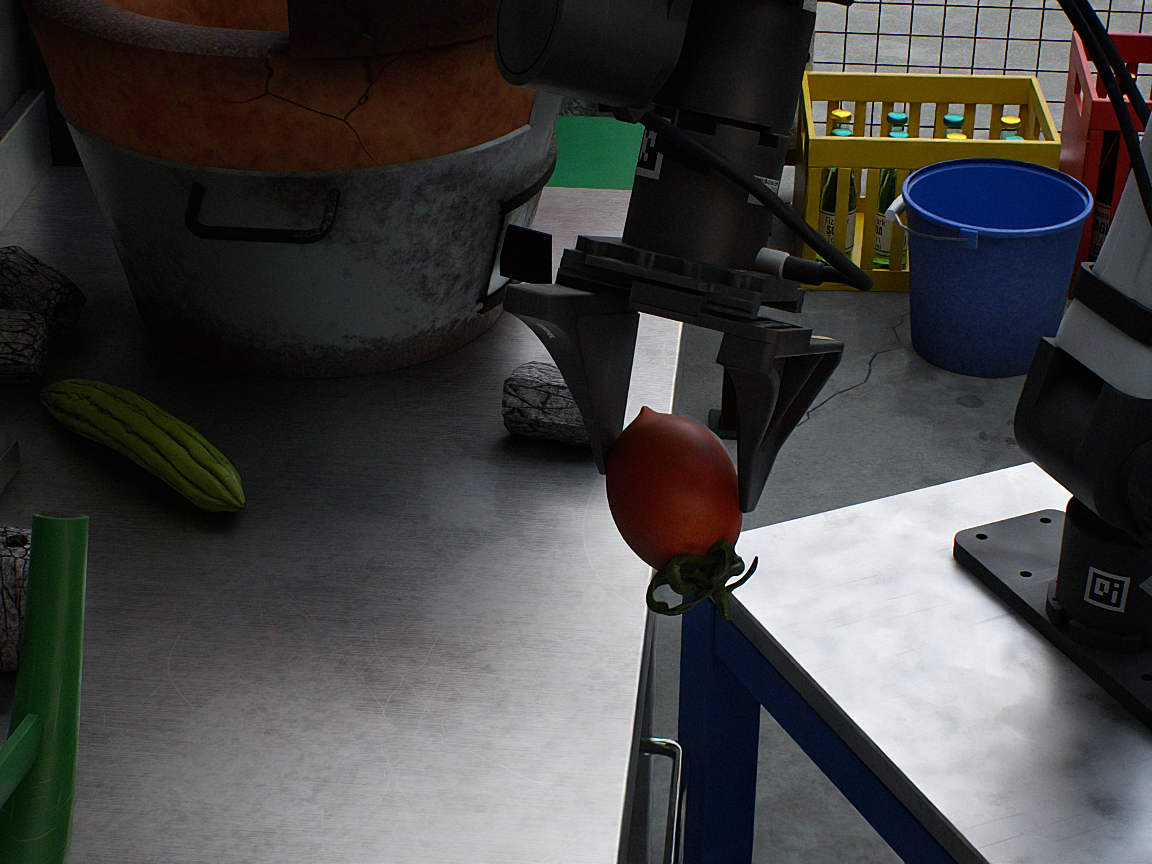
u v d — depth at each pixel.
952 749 1.066
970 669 1.123
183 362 1.461
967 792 1.038
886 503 1.261
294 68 1.285
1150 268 1.032
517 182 1.427
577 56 0.856
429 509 1.305
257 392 1.426
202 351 1.449
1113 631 1.117
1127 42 3.505
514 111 1.379
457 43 1.308
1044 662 1.129
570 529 1.286
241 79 1.291
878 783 1.076
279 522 1.291
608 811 1.068
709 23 0.888
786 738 2.457
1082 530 1.107
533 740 1.115
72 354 1.470
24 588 1.131
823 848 2.298
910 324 3.330
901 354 3.247
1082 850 1.003
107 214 1.441
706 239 0.897
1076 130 3.407
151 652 1.179
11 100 1.715
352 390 1.430
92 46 1.319
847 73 3.547
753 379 0.888
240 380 1.440
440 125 1.340
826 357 0.956
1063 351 1.083
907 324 3.330
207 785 1.083
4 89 1.698
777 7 0.886
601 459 0.981
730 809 1.277
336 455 1.358
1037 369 1.091
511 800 1.074
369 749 1.108
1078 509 1.123
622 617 1.209
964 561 1.204
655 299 0.881
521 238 1.437
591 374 0.949
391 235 1.377
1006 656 1.133
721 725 1.246
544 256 1.433
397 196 1.359
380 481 1.332
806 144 3.358
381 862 1.035
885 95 3.558
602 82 0.869
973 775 1.049
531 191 1.439
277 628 1.198
